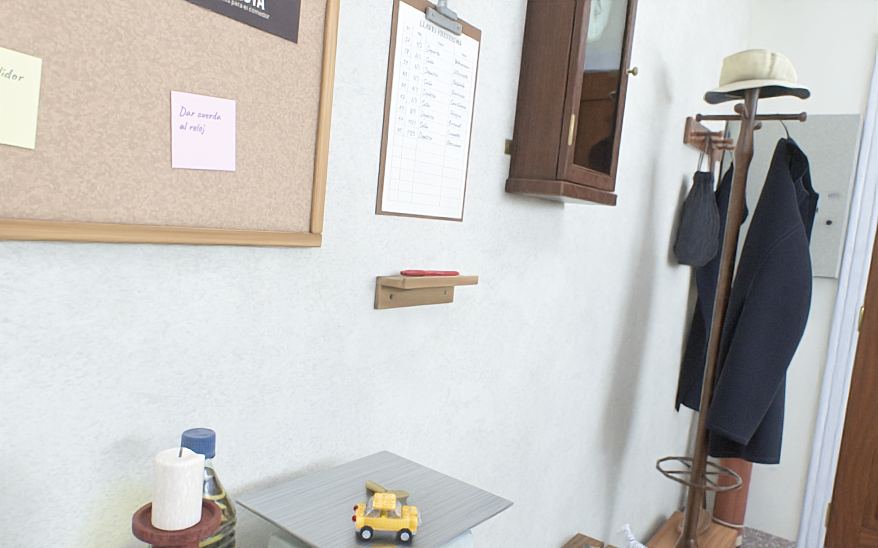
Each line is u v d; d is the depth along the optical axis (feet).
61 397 1.996
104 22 1.911
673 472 6.077
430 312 3.556
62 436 2.015
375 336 3.197
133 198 2.058
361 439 3.219
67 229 1.885
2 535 1.911
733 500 8.656
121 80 1.975
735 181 5.817
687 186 7.396
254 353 2.591
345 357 3.038
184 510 1.762
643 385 7.065
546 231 4.590
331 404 3.004
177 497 1.748
